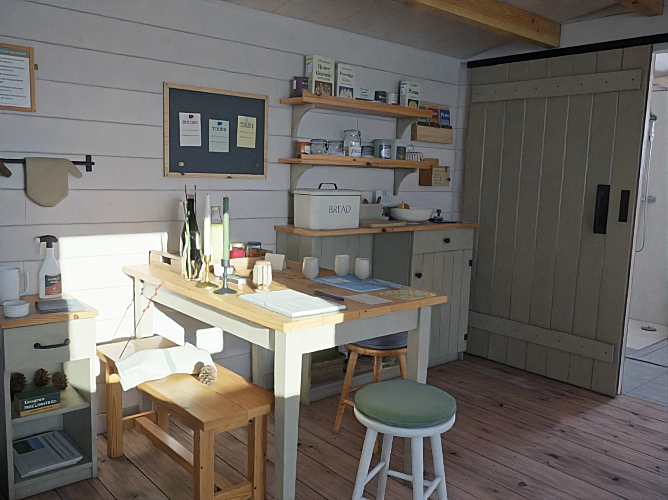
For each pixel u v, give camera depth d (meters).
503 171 3.704
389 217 3.690
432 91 3.809
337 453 2.526
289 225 3.142
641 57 3.050
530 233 3.590
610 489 2.305
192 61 2.708
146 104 2.593
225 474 2.321
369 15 3.078
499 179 3.729
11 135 2.263
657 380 3.598
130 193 2.594
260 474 1.983
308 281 2.374
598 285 3.295
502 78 3.667
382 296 2.131
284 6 2.882
